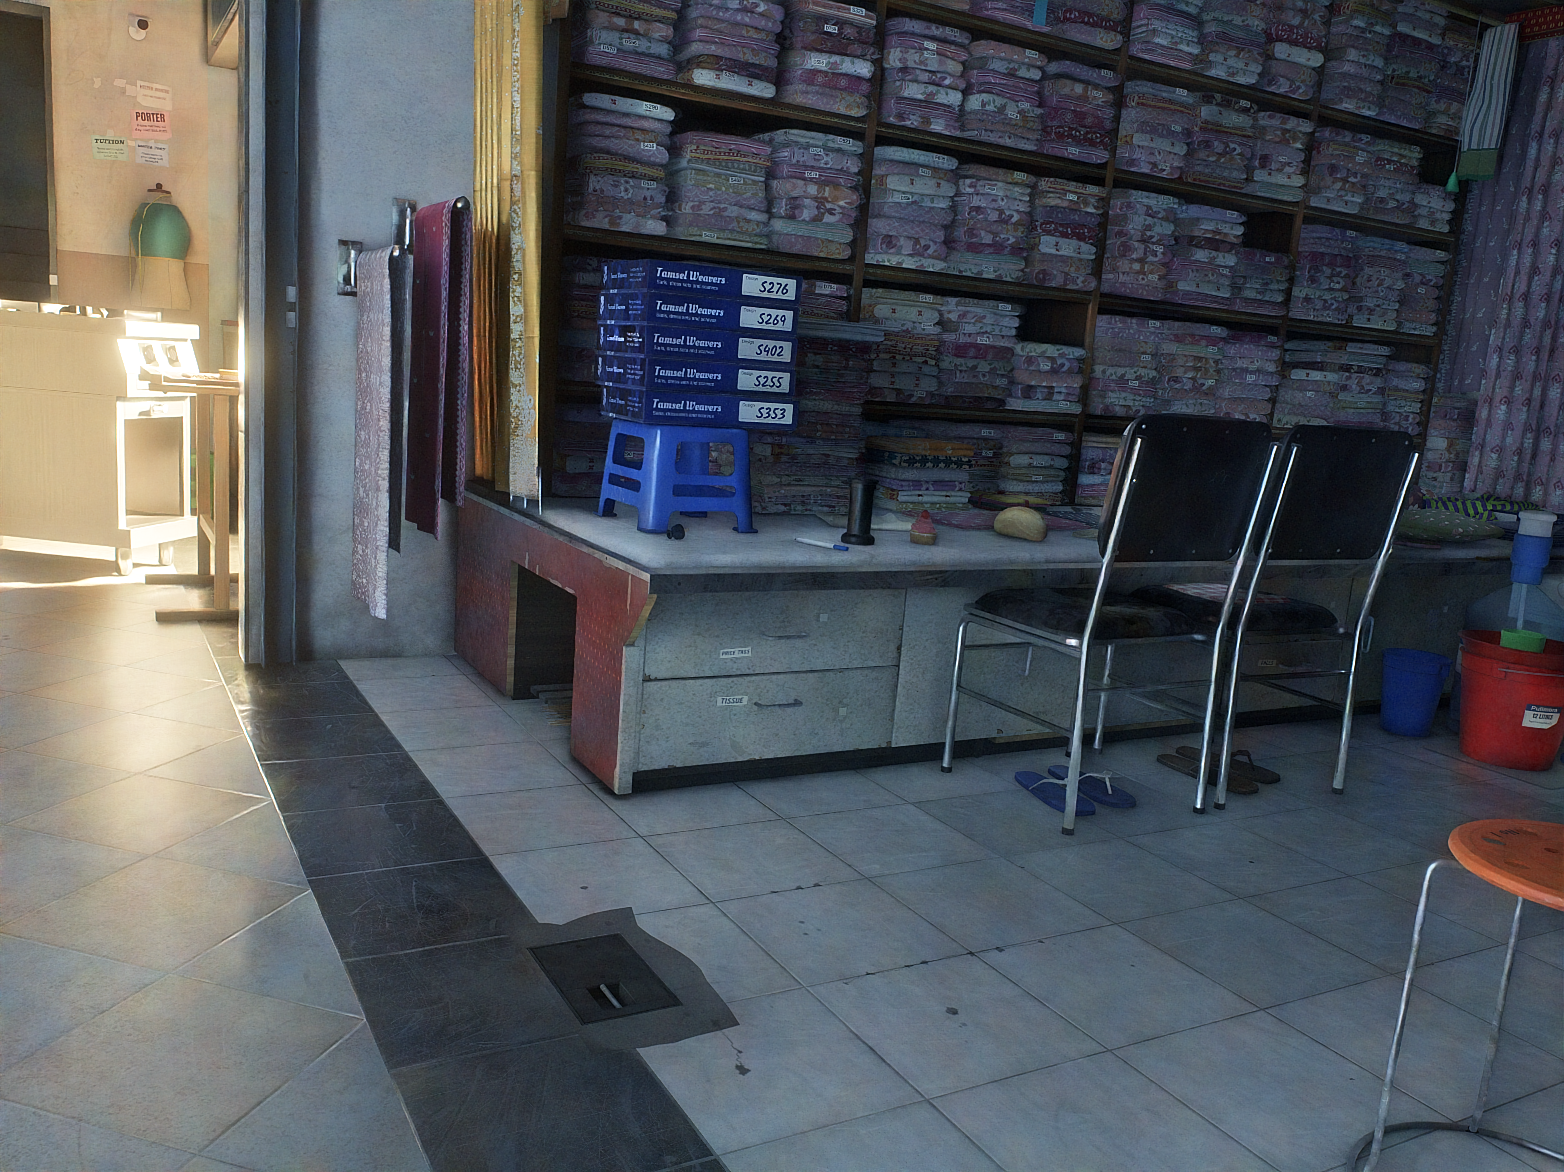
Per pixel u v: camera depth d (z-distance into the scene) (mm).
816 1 3350
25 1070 1482
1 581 4073
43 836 2140
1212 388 4347
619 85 3185
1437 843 2654
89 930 1828
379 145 3235
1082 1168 1454
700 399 2765
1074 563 2949
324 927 1894
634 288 2754
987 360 3868
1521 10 4666
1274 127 4252
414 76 3244
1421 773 3162
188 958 1771
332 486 3341
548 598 3169
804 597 2652
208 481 4230
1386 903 2308
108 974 1711
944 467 3575
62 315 4097
